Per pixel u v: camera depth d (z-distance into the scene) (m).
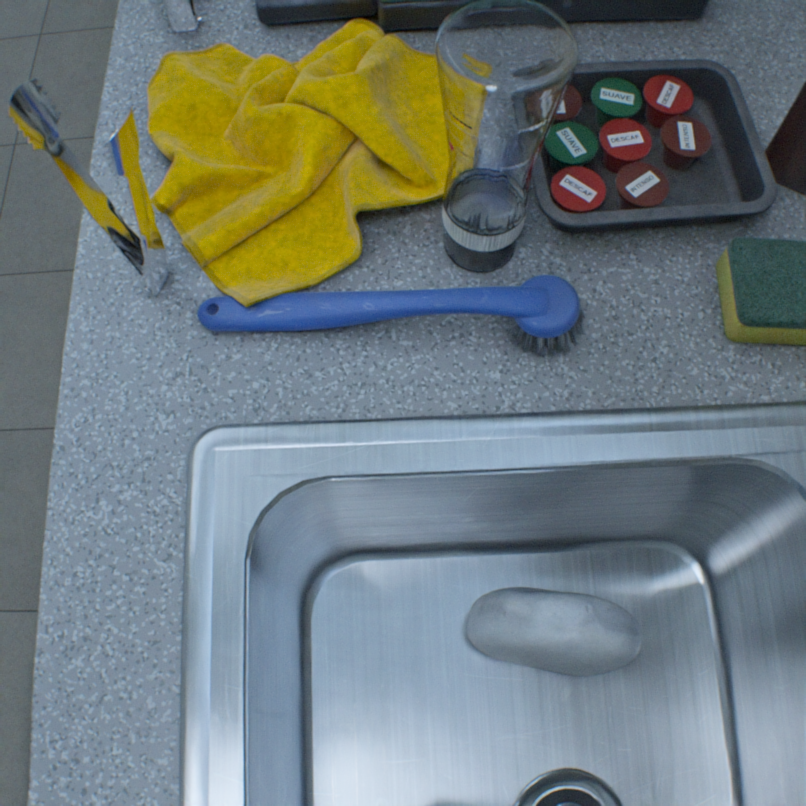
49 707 0.465
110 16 1.846
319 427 0.523
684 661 0.639
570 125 0.575
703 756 0.613
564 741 0.618
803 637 0.518
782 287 0.529
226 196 0.585
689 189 0.589
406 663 0.639
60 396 0.534
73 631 0.481
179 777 0.452
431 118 0.612
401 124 0.603
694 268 0.570
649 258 0.572
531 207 0.586
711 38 0.649
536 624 0.576
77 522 0.505
